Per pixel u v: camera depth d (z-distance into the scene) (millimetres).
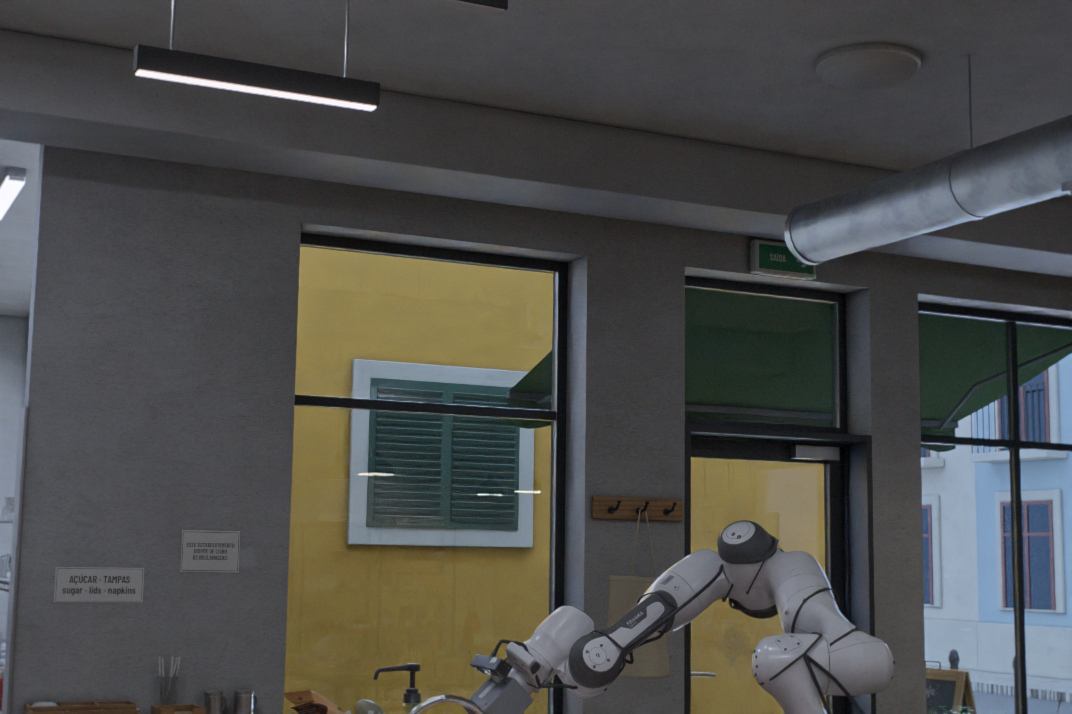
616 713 6007
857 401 6840
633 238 6299
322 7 4550
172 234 5437
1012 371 7383
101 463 5233
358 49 4921
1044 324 7504
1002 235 6559
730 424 6609
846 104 5432
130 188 5388
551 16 4597
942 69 5034
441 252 6088
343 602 8356
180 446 5361
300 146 5172
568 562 6142
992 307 7290
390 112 5336
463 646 8642
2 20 4700
